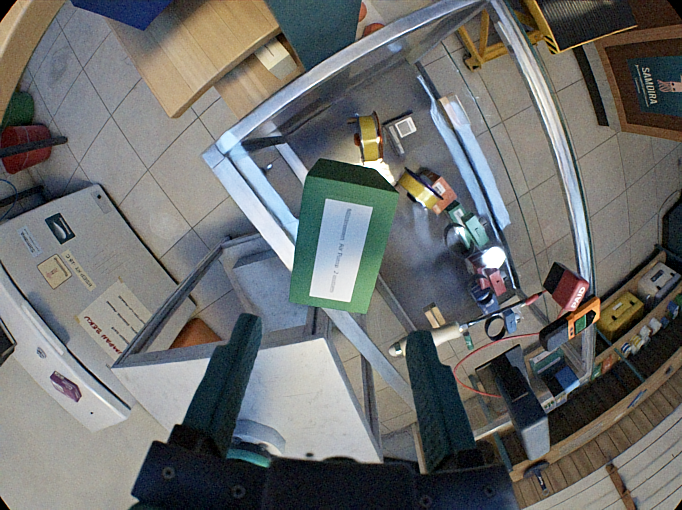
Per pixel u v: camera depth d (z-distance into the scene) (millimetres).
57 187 1195
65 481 648
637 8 405
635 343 1157
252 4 256
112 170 1187
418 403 118
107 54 905
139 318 1106
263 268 1170
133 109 1060
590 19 409
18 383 697
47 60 832
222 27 268
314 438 623
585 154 1160
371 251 222
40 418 721
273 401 553
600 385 1318
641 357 1200
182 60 283
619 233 1362
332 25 276
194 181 1243
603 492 806
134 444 1120
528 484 1167
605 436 1051
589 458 1027
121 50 910
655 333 1211
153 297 1247
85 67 912
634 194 1236
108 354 868
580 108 1050
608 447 986
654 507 486
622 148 1116
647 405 961
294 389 533
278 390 536
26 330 608
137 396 580
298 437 621
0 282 529
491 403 525
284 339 499
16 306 568
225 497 53
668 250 1322
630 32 514
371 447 647
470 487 60
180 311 1373
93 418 820
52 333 653
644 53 519
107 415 786
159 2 225
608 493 779
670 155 1081
